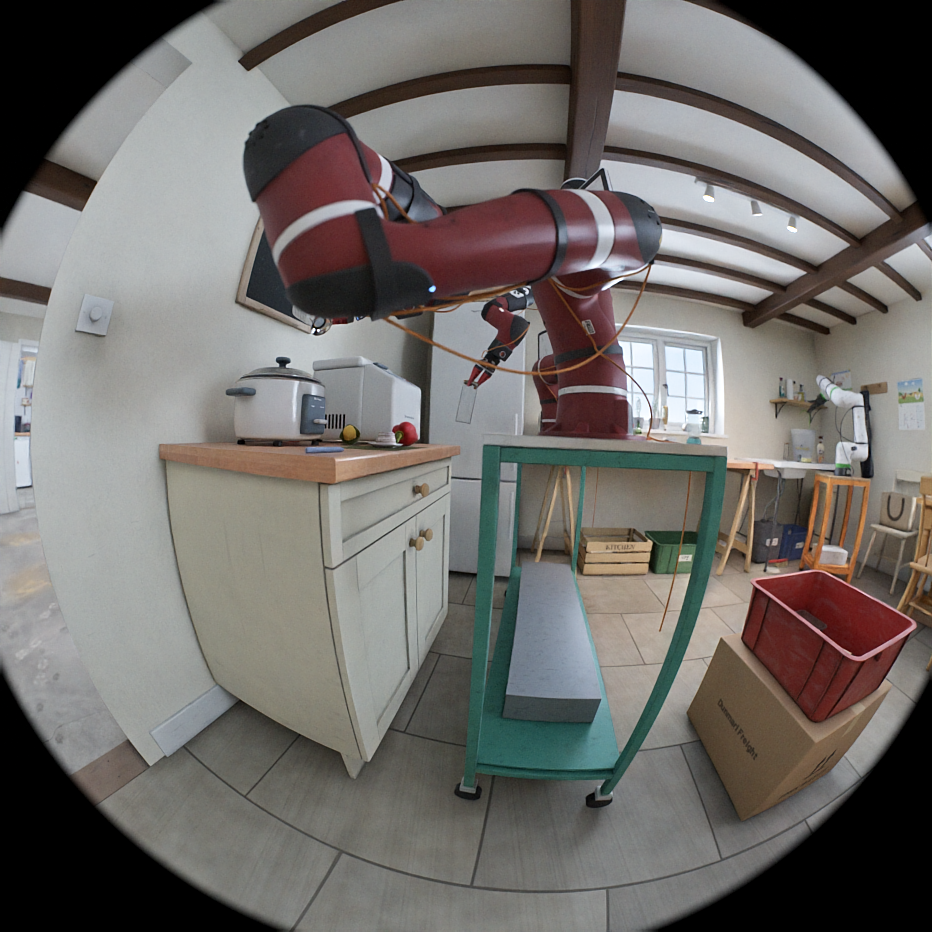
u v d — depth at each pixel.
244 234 0.677
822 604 0.467
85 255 0.219
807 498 1.920
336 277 0.189
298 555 0.454
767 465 1.528
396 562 0.719
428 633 0.981
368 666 0.548
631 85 0.459
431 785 0.505
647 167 0.900
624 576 1.884
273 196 0.155
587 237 0.256
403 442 0.864
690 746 0.503
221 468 0.463
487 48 0.435
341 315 0.229
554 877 0.202
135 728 0.255
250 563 0.483
